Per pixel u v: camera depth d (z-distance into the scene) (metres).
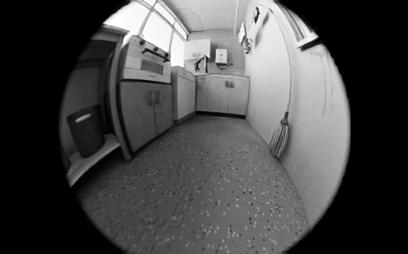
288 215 0.096
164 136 0.781
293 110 0.351
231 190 0.310
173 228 0.138
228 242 0.090
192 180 0.364
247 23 0.581
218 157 0.539
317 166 0.110
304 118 0.251
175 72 0.812
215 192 0.305
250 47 0.919
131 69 0.286
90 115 0.143
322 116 0.111
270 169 0.395
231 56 1.498
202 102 1.613
